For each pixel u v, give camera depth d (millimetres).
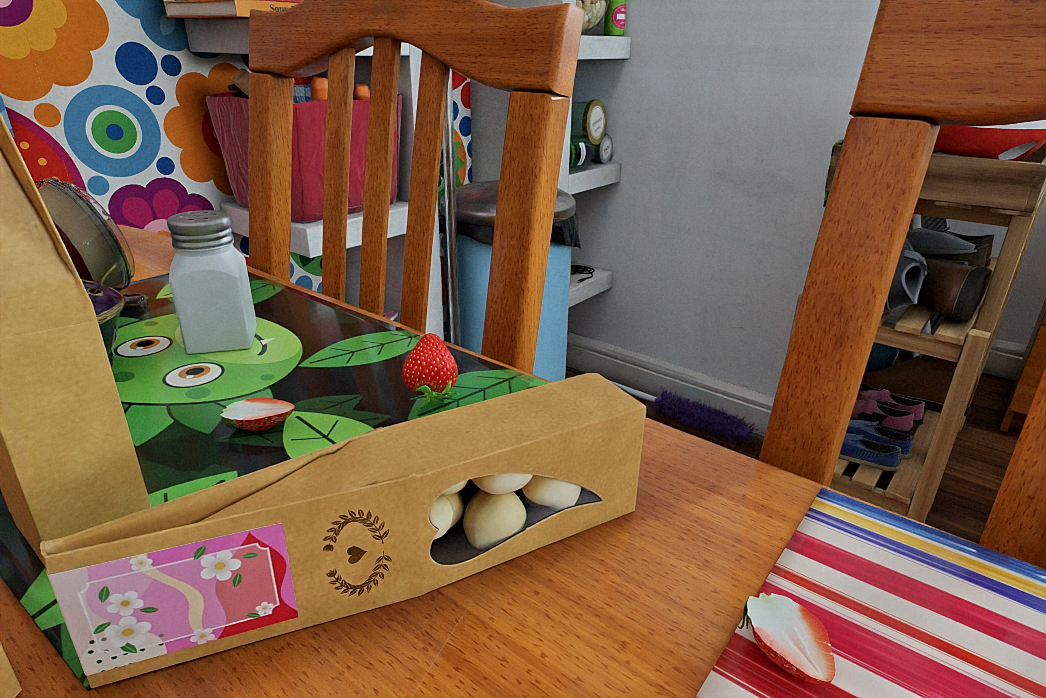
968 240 1560
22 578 280
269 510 231
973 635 259
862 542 307
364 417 402
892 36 331
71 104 1013
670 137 1676
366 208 611
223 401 416
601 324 2014
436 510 267
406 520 255
